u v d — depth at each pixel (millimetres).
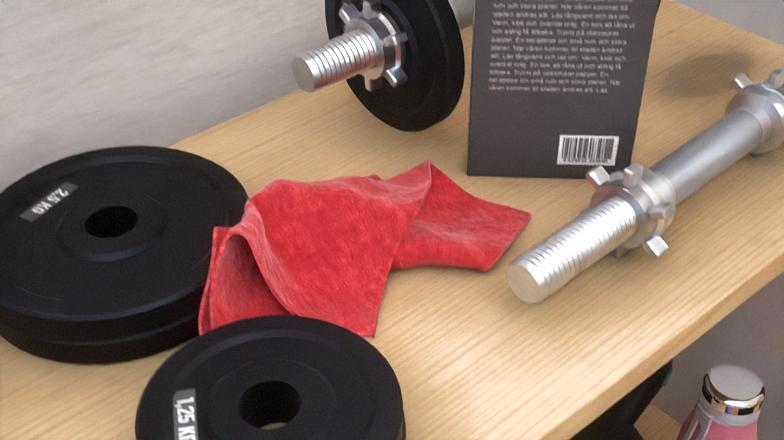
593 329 576
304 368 510
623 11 612
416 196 610
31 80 664
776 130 673
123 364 557
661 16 881
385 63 661
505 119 664
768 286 1075
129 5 687
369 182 617
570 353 561
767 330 1102
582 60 634
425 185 623
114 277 561
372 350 519
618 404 1001
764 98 669
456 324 580
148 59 718
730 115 669
